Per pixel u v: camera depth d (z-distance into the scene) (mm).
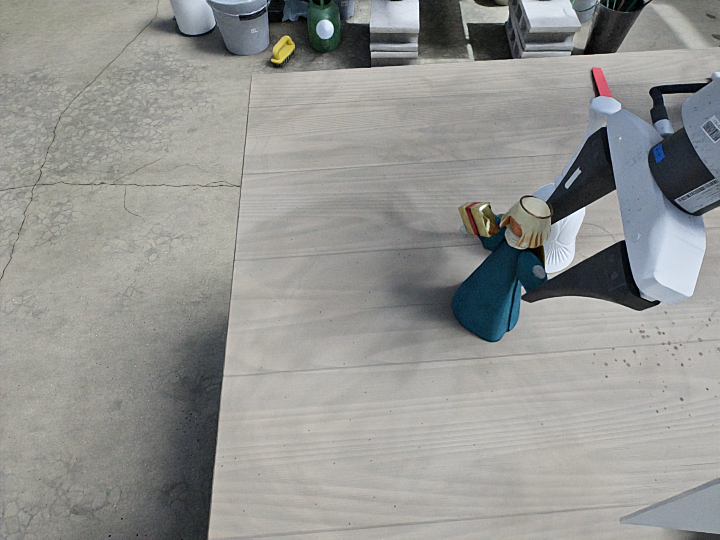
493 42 2105
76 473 1110
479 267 444
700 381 435
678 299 275
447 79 704
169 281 1412
